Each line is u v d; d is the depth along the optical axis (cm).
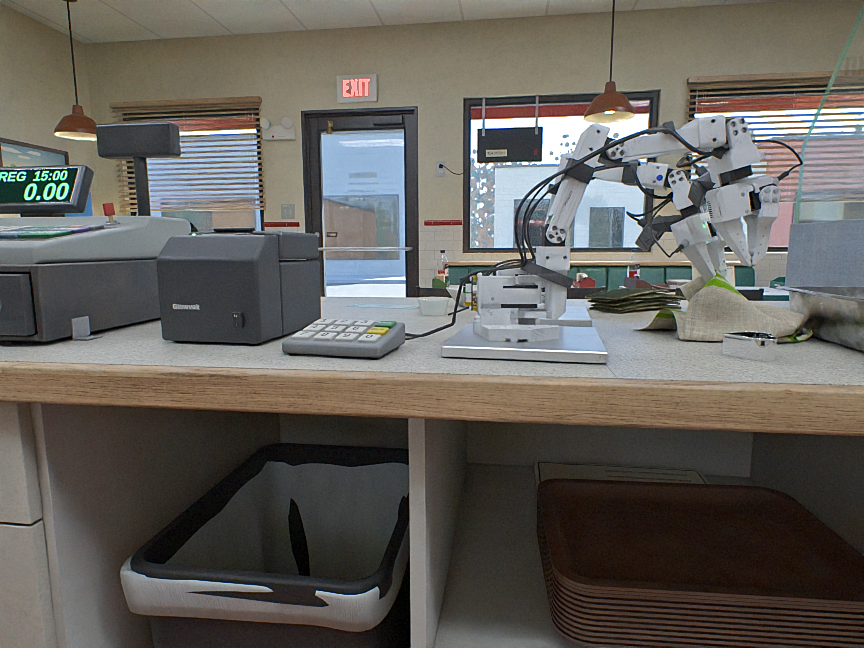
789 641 63.3
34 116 399.7
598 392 50.4
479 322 68.8
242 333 68.4
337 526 111.1
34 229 80.6
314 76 424.2
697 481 111.8
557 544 73.9
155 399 56.8
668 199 81.1
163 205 454.3
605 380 50.8
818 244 105.3
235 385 55.4
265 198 443.5
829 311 67.8
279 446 113.0
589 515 85.7
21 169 100.0
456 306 67.9
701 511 86.8
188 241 70.5
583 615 65.7
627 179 80.0
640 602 64.5
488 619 73.4
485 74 406.5
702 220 76.7
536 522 99.1
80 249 77.0
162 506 86.6
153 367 57.0
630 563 72.8
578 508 88.0
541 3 375.3
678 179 76.7
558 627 68.7
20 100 388.0
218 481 103.6
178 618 71.6
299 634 69.5
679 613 64.6
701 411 49.3
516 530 96.3
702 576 69.8
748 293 253.9
